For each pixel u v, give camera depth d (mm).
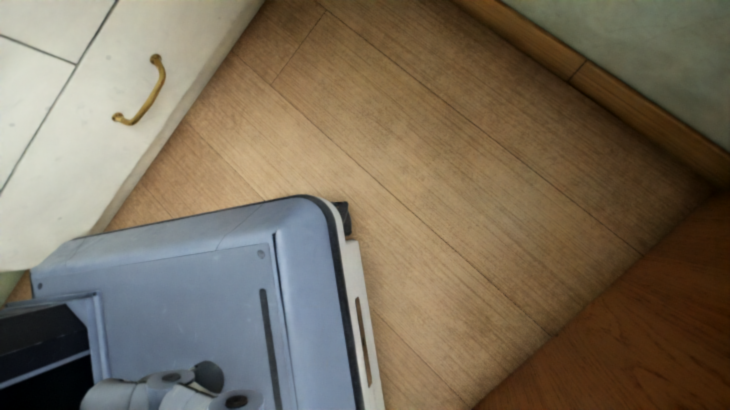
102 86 567
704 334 345
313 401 440
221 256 464
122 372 511
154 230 560
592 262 566
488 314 610
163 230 550
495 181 609
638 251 548
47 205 646
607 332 470
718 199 497
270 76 739
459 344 624
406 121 655
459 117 628
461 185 626
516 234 599
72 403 471
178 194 806
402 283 654
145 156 801
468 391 619
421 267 645
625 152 554
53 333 469
